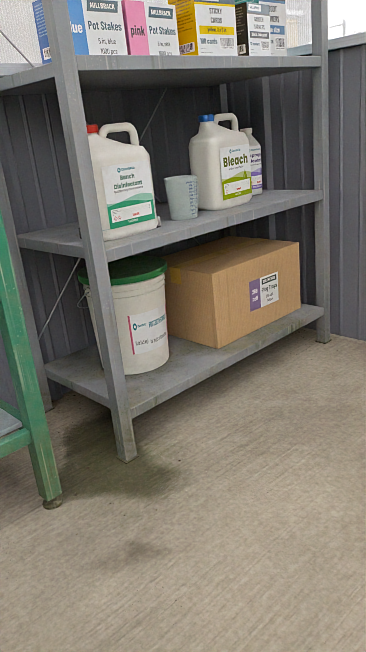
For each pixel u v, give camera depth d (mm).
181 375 1502
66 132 1113
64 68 1059
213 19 1393
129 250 1256
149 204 1361
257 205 1594
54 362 1684
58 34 1037
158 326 1528
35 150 1558
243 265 1658
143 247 1283
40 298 1636
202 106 1974
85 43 1167
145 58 1188
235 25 1446
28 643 907
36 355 1617
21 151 1530
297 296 1895
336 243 1895
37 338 1608
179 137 1919
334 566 993
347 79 1685
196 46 1380
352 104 1699
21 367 1109
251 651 852
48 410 1678
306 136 1850
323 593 940
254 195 1808
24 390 1124
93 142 1256
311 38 1761
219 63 1343
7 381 1628
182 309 1714
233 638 876
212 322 1630
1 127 1459
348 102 1706
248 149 1616
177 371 1529
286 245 1812
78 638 906
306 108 1818
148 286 1463
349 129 1731
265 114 1925
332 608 910
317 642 855
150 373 1535
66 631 921
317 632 871
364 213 1784
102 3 1177
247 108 1986
